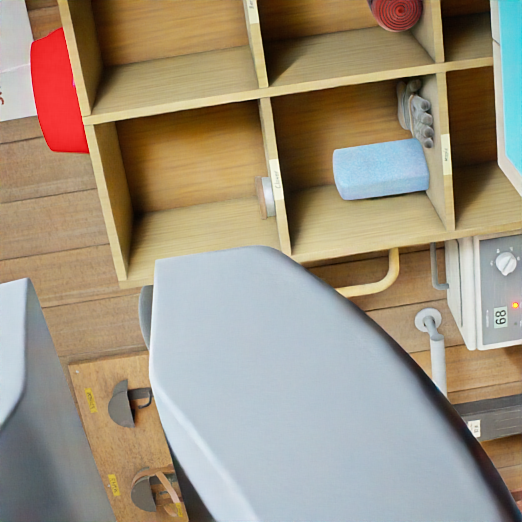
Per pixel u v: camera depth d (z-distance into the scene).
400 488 0.071
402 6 1.897
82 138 1.956
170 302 0.100
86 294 2.442
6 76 2.176
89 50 1.991
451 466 0.072
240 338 0.092
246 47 2.156
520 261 2.156
